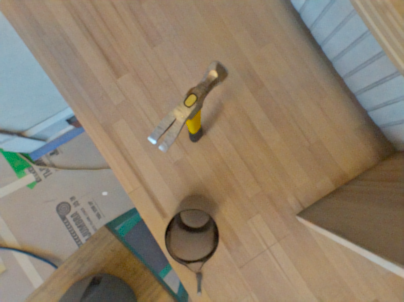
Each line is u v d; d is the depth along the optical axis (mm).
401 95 554
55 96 1226
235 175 646
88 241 782
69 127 1544
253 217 640
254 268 633
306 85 664
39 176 1539
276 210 642
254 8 674
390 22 156
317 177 649
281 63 666
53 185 1537
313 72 666
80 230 1524
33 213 1526
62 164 1545
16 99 1106
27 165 1541
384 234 391
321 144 655
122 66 658
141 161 644
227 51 666
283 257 636
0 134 1240
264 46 668
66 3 665
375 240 389
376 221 430
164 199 639
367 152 655
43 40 658
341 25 583
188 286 628
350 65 620
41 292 772
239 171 647
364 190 553
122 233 1380
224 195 642
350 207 518
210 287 628
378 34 166
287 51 668
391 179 535
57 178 1540
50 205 1530
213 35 668
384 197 485
